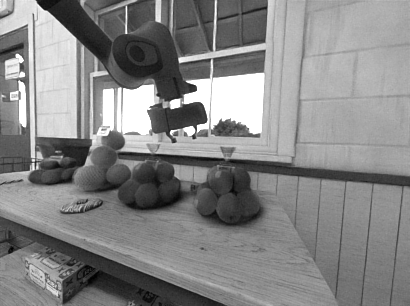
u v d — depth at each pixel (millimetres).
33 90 1308
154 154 494
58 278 555
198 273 218
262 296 189
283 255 263
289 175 679
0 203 419
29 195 488
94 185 539
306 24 646
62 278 554
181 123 447
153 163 487
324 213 640
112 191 563
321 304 182
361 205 598
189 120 443
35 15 1278
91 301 569
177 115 440
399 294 570
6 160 1557
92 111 1184
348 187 610
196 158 838
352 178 596
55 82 1226
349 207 611
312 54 643
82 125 1167
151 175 437
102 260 313
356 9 590
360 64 592
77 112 1144
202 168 817
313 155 655
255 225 361
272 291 196
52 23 1212
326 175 624
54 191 536
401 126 560
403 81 554
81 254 335
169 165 493
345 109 613
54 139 733
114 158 617
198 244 282
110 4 1125
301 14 641
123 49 295
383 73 571
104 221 349
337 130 624
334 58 619
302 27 641
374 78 580
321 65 634
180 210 426
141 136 1035
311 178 651
